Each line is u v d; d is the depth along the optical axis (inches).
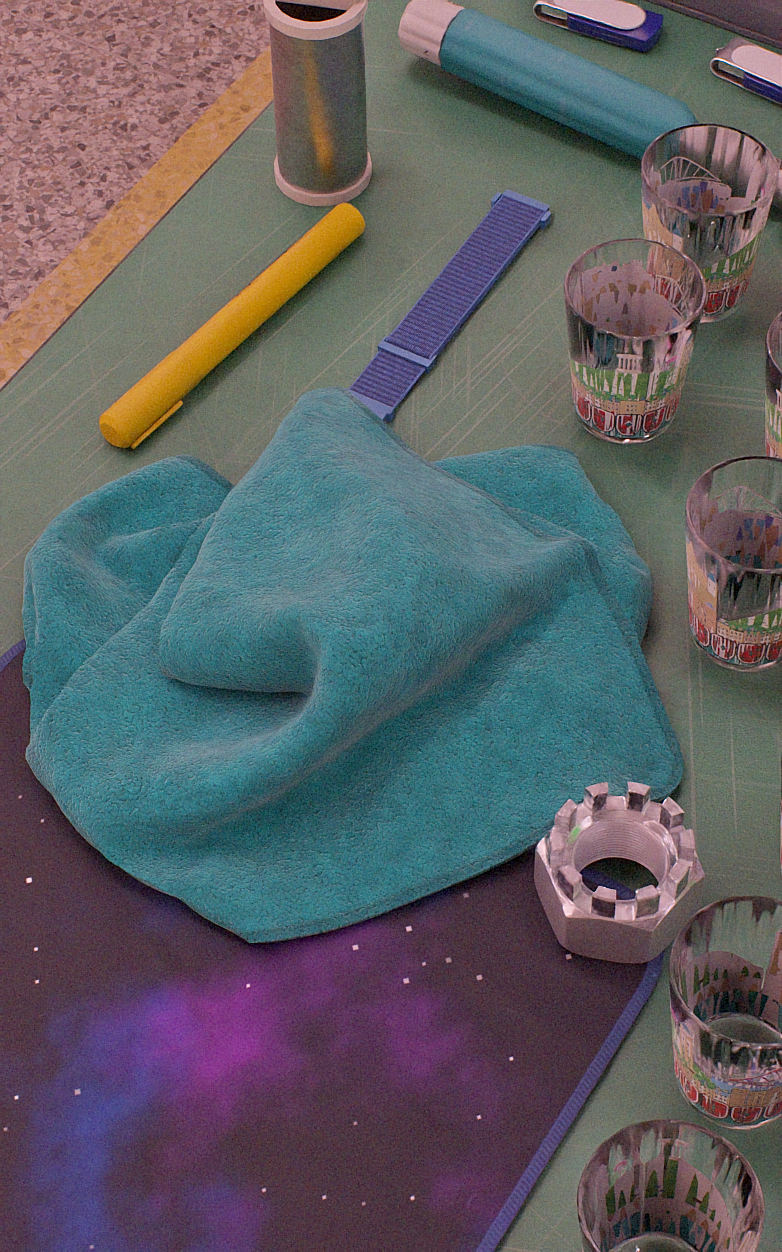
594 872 31.78
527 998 30.70
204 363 36.88
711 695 33.57
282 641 32.08
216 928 31.36
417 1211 29.02
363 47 37.83
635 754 32.66
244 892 31.28
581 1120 29.81
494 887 31.67
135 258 38.80
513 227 38.88
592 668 33.12
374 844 31.72
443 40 40.45
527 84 39.88
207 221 39.28
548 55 39.84
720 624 32.99
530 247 38.82
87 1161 29.46
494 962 31.01
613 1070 30.20
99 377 37.28
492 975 30.90
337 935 31.28
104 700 32.72
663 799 32.57
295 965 31.03
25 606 34.24
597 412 35.83
